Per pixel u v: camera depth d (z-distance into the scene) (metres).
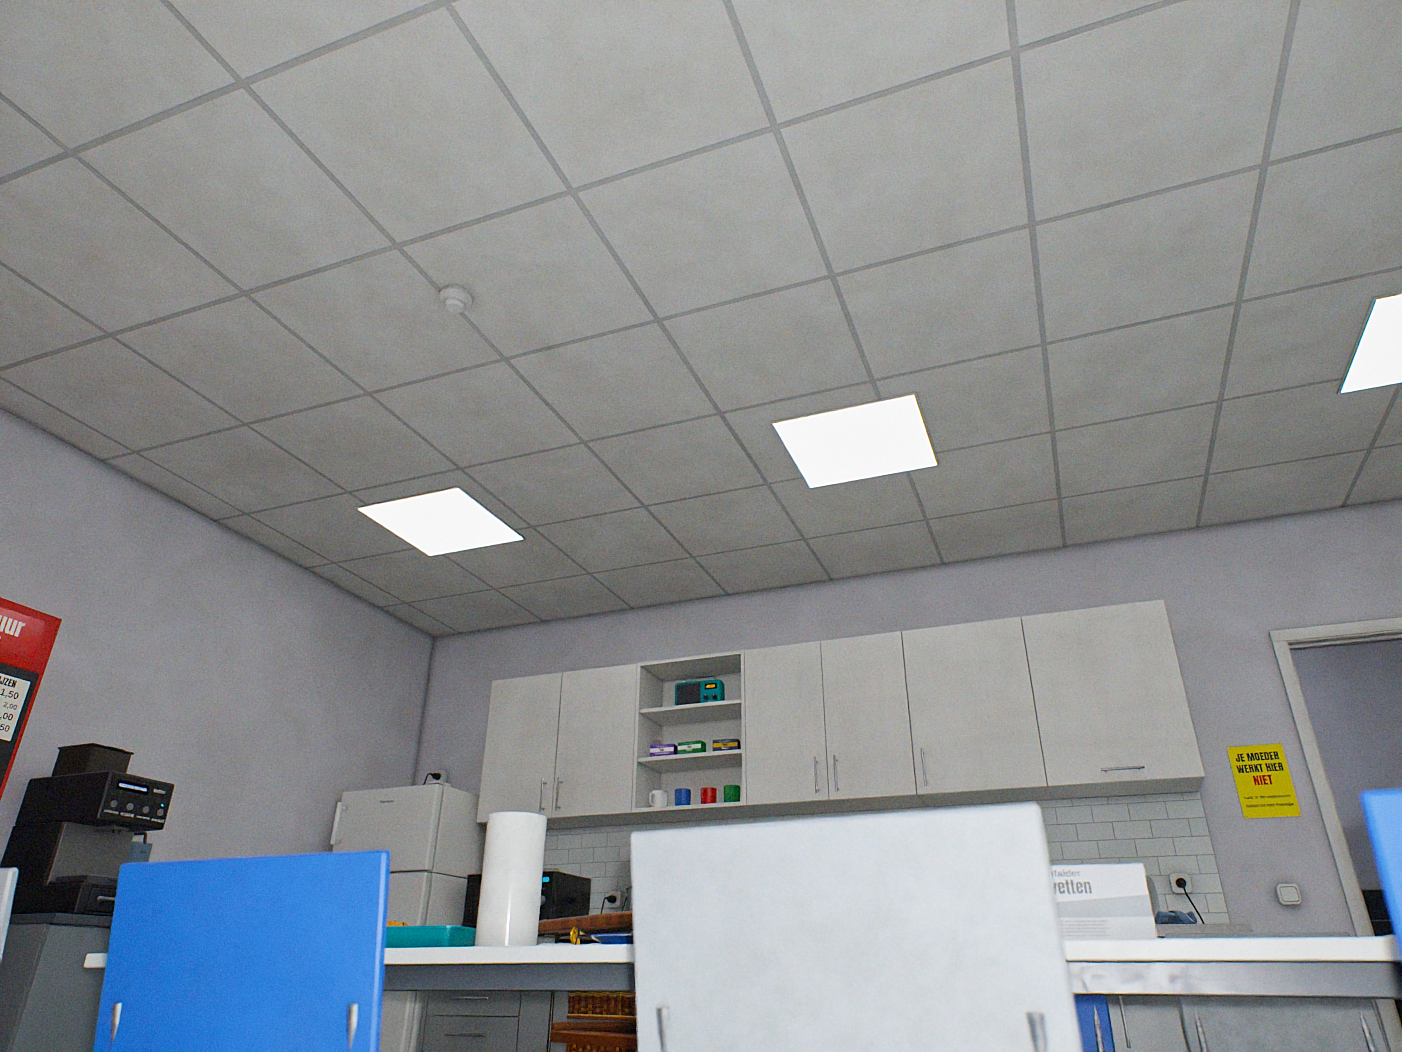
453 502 4.290
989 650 4.278
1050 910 0.762
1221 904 3.824
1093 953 1.239
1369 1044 2.099
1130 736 3.912
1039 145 2.481
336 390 3.508
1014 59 2.255
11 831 3.378
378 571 5.013
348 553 4.810
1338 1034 2.129
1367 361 3.305
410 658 5.687
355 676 5.217
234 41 2.227
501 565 4.934
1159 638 4.033
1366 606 4.092
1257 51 2.236
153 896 1.155
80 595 3.809
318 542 4.694
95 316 3.135
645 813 4.612
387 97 2.360
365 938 1.044
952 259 2.865
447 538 4.631
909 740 4.240
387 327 3.174
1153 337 3.199
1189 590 4.387
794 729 4.461
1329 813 3.813
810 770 4.349
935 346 3.248
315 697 4.913
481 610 5.517
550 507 4.341
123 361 3.356
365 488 4.188
